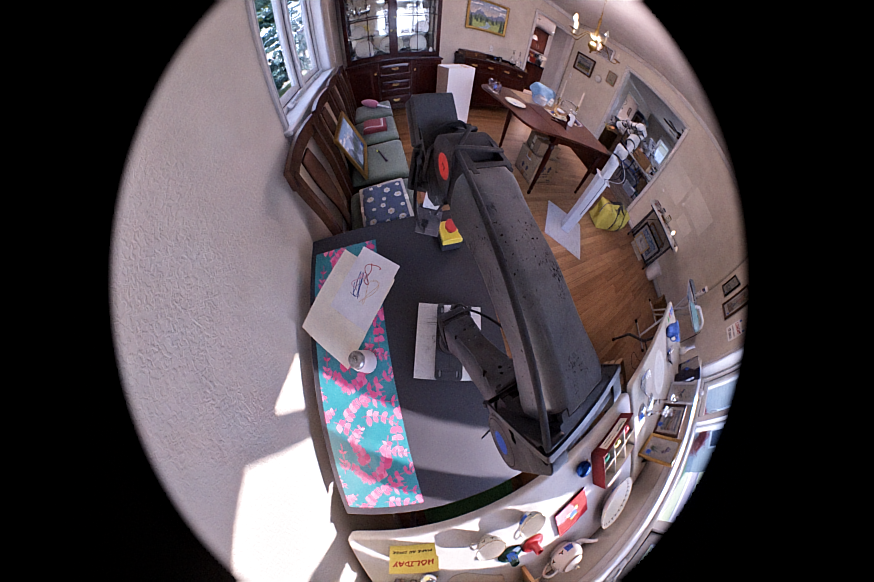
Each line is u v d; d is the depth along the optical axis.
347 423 0.414
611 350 1.165
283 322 0.471
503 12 1.111
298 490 0.243
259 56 0.188
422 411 0.443
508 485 0.623
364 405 0.437
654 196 1.201
